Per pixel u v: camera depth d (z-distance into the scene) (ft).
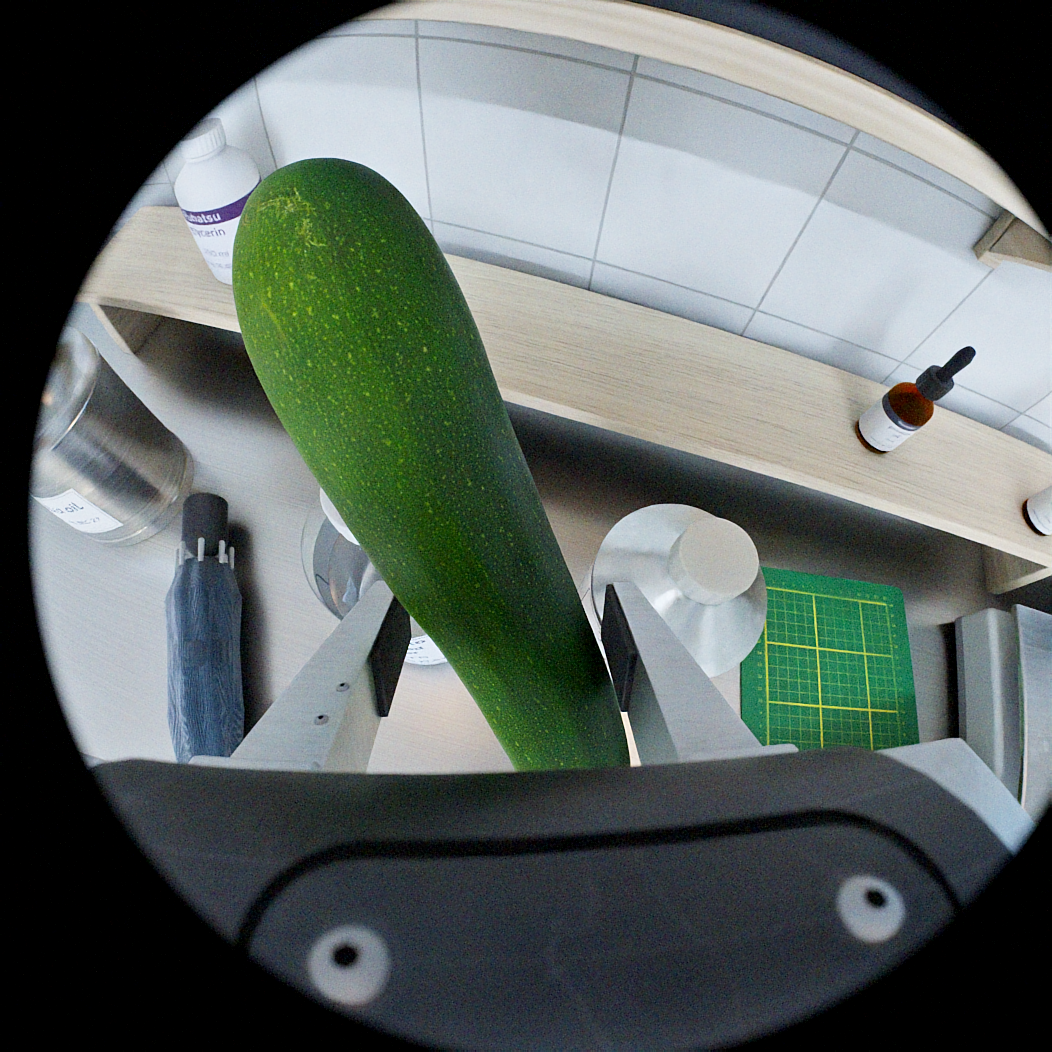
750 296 1.315
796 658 1.329
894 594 1.459
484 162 1.134
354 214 0.279
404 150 1.136
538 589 0.372
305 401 0.295
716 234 1.177
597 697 0.406
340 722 0.274
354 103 1.033
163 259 1.200
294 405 0.301
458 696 1.173
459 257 1.335
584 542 1.389
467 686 0.387
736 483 1.550
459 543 0.334
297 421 0.308
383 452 0.307
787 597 1.401
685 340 1.323
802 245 1.142
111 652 1.068
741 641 0.845
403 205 0.310
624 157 1.056
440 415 0.316
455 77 0.953
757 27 0.457
